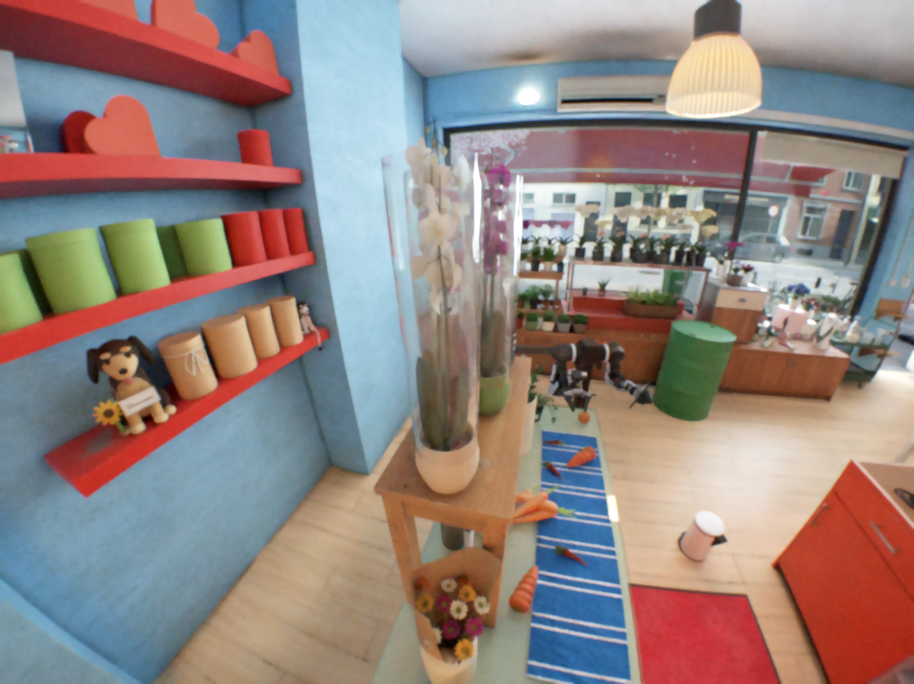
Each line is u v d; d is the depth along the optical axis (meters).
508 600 0.779
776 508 1.762
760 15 1.725
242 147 1.244
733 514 1.789
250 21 1.242
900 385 2.875
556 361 1.664
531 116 3.380
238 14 1.220
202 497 1.373
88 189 0.794
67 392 0.841
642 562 1.600
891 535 0.790
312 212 1.589
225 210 1.403
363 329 2.135
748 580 1.381
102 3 0.597
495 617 0.676
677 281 5.706
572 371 1.486
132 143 0.795
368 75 1.819
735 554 1.537
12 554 0.642
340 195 1.735
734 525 1.714
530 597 0.742
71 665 0.614
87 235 0.699
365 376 2.210
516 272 3.745
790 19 1.665
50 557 0.747
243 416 1.622
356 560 1.717
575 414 1.573
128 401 0.863
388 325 2.499
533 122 3.540
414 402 3.206
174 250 1.088
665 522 1.823
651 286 8.065
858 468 1.021
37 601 0.682
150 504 1.122
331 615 1.417
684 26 2.101
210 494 1.418
